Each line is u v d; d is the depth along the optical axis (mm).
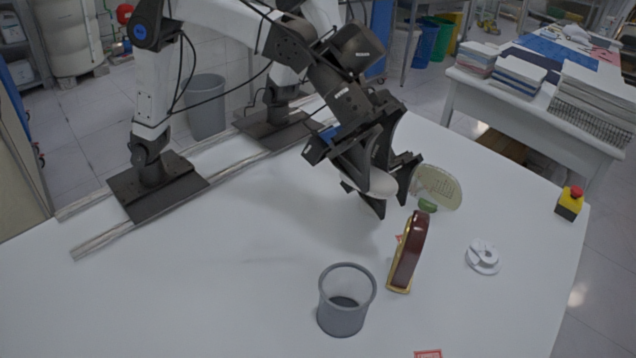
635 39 4981
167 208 730
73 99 2793
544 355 483
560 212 775
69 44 2778
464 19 5289
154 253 637
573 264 649
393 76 3406
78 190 1829
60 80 2928
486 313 564
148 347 481
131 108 2652
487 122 1287
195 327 524
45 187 1600
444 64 3902
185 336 508
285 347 511
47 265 573
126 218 703
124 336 489
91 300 531
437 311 572
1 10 2619
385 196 533
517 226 748
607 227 1796
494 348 505
